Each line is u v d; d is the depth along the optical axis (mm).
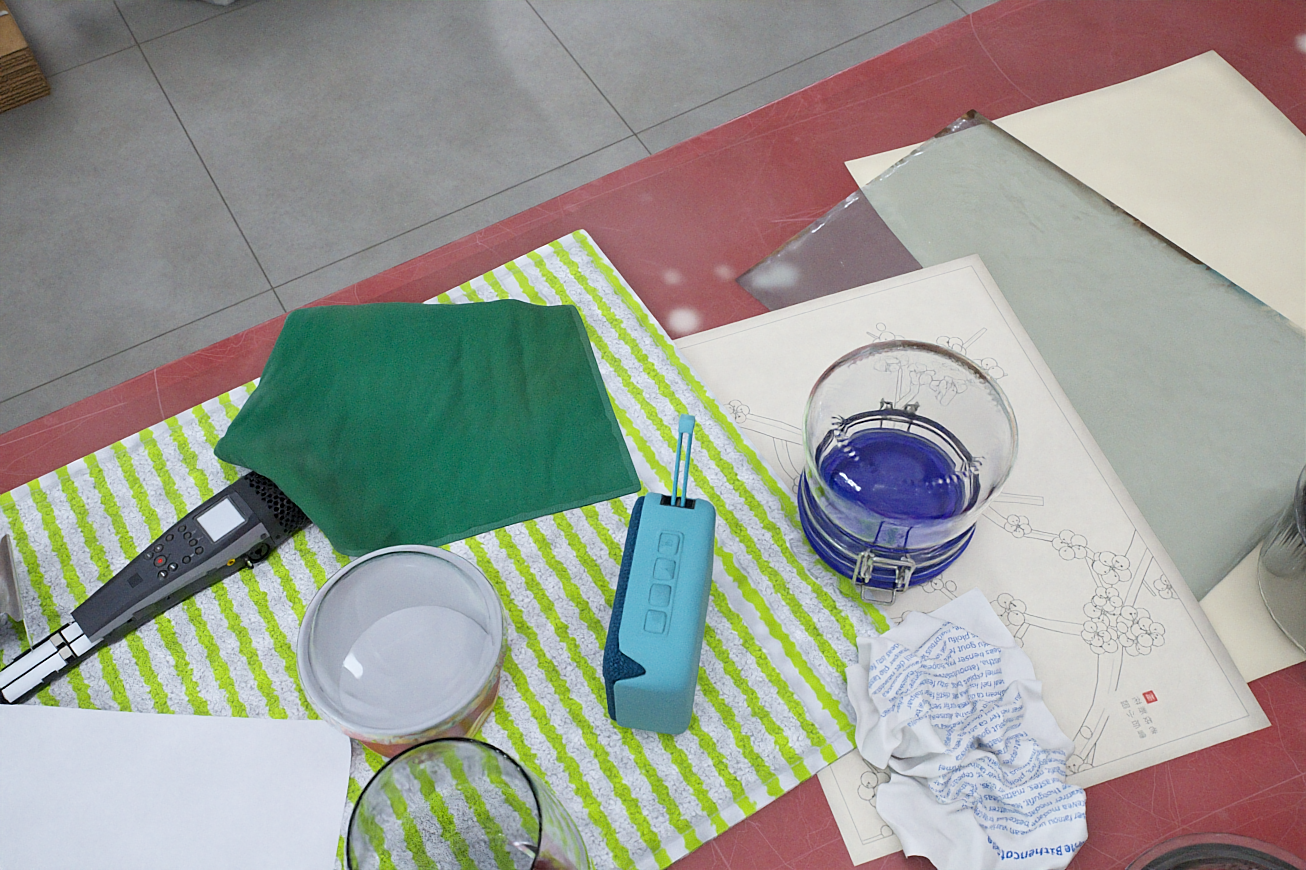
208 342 1796
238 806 624
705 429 736
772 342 773
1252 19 916
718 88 2047
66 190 1961
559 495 713
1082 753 632
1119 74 890
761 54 2087
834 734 636
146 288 1852
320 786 628
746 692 649
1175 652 657
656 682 577
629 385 755
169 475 729
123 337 1805
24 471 738
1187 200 825
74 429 753
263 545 688
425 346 758
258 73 2093
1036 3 932
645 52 2098
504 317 766
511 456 720
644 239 822
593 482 717
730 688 650
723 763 630
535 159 1974
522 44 2116
